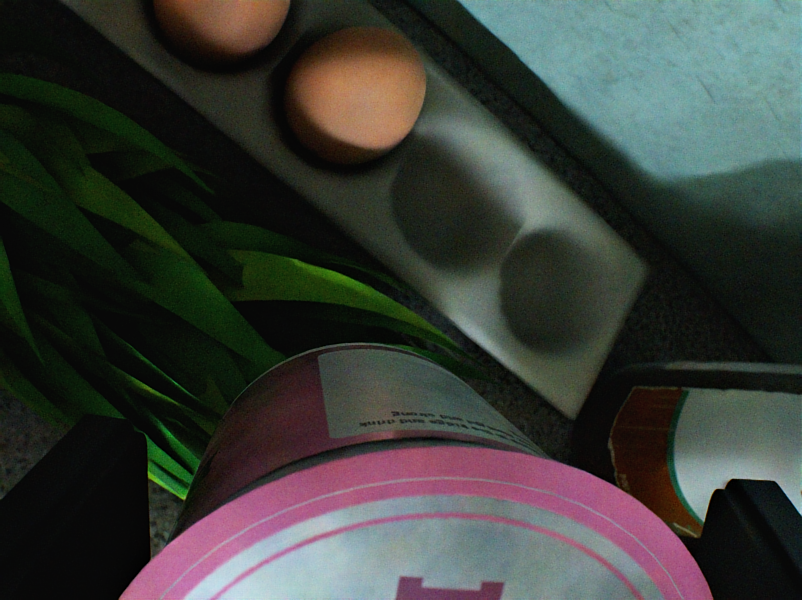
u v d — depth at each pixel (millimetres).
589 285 310
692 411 269
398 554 75
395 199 290
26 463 236
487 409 110
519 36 297
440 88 279
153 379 202
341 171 271
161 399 204
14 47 217
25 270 201
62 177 200
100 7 232
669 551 79
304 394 109
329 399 103
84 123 210
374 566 75
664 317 348
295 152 261
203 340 214
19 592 66
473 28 307
